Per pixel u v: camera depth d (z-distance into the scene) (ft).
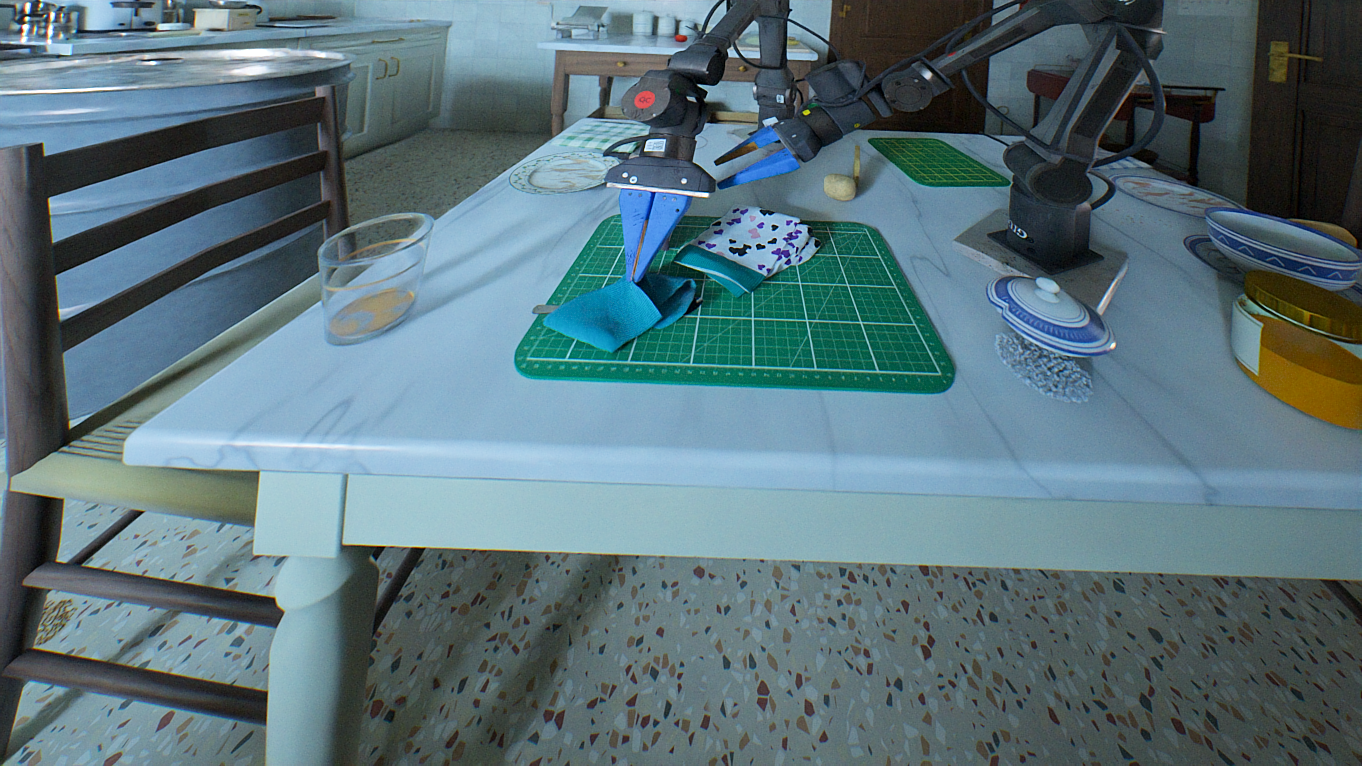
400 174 6.269
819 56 8.508
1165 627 1.931
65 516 2.158
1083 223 1.578
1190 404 1.026
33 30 4.036
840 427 0.933
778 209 1.910
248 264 3.194
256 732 1.561
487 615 1.878
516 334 1.149
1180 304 1.386
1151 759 1.585
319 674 1.012
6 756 1.492
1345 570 1.009
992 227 1.756
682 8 8.501
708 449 0.876
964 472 0.862
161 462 0.850
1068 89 1.628
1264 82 4.873
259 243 2.190
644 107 1.397
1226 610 1.996
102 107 2.656
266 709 1.378
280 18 6.735
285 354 1.057
